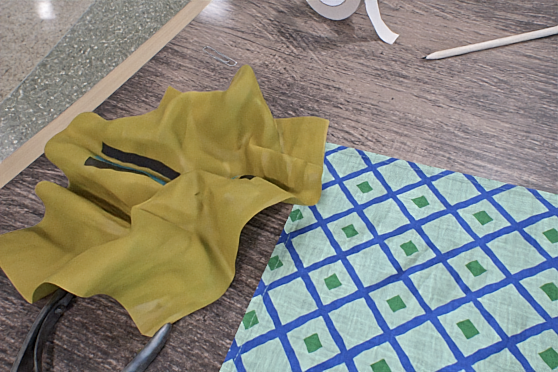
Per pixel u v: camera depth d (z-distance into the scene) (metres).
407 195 0.391
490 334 0.319
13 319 0.345
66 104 1.802
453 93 0.467
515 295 0.335
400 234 0.368
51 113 1.774
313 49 0.524
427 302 0.333
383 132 0.440
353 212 0.383
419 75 0.487
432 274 0.346
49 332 0.335
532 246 0.358
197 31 0.556
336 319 0.328
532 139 0.424
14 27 2.114
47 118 1.758
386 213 0.381
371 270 0.350
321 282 0.346
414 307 0.332
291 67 0.507
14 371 0.307
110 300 0.348
